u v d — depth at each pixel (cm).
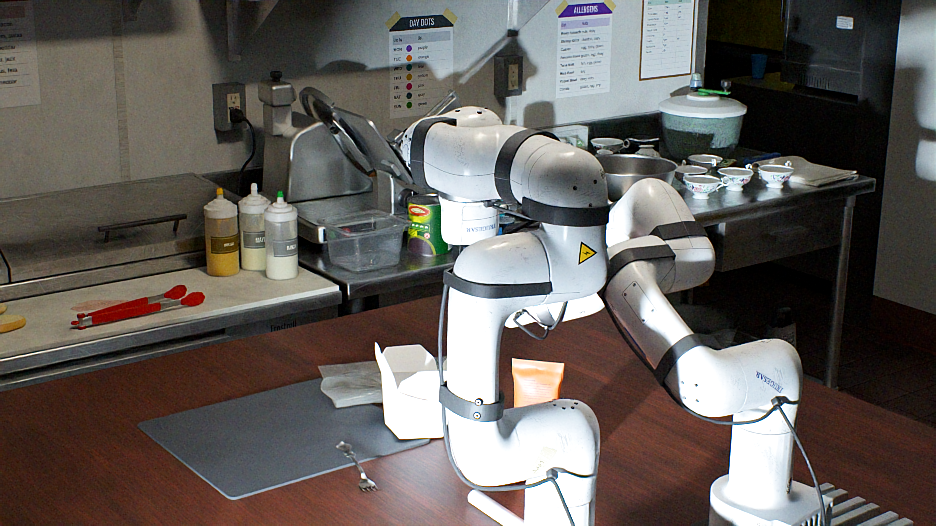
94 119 337.0
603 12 424.1
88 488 205.8
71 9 327.2
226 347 263.8
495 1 399.3
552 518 153.7
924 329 522.2
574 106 426.5
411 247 324.1
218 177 357.8
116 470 211.8
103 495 203.7
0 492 204.3
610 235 191.1
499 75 403.2
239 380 247.6
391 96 386.0
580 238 144.4
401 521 196.7
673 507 201.6
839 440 224.9
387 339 268.8
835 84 552.7
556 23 414.5
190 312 278.4
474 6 395.4
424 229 320.7
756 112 581.2
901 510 201.3
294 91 340.5
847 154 546.0
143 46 339.9
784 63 572.3
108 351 268.1
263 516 197.8
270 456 216.1
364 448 219.3
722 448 221.5
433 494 204.9
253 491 204.4
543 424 150.1
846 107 542.7
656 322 171.0
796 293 589.6
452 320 144.8
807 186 391.8
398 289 310.1
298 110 369.8
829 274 563.3
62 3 325.6
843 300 413.3
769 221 382.5
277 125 340.8
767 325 418.8
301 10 363.1
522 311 204.5
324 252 324.4
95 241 297.0
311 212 332.0
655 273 177.3
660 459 217.3
